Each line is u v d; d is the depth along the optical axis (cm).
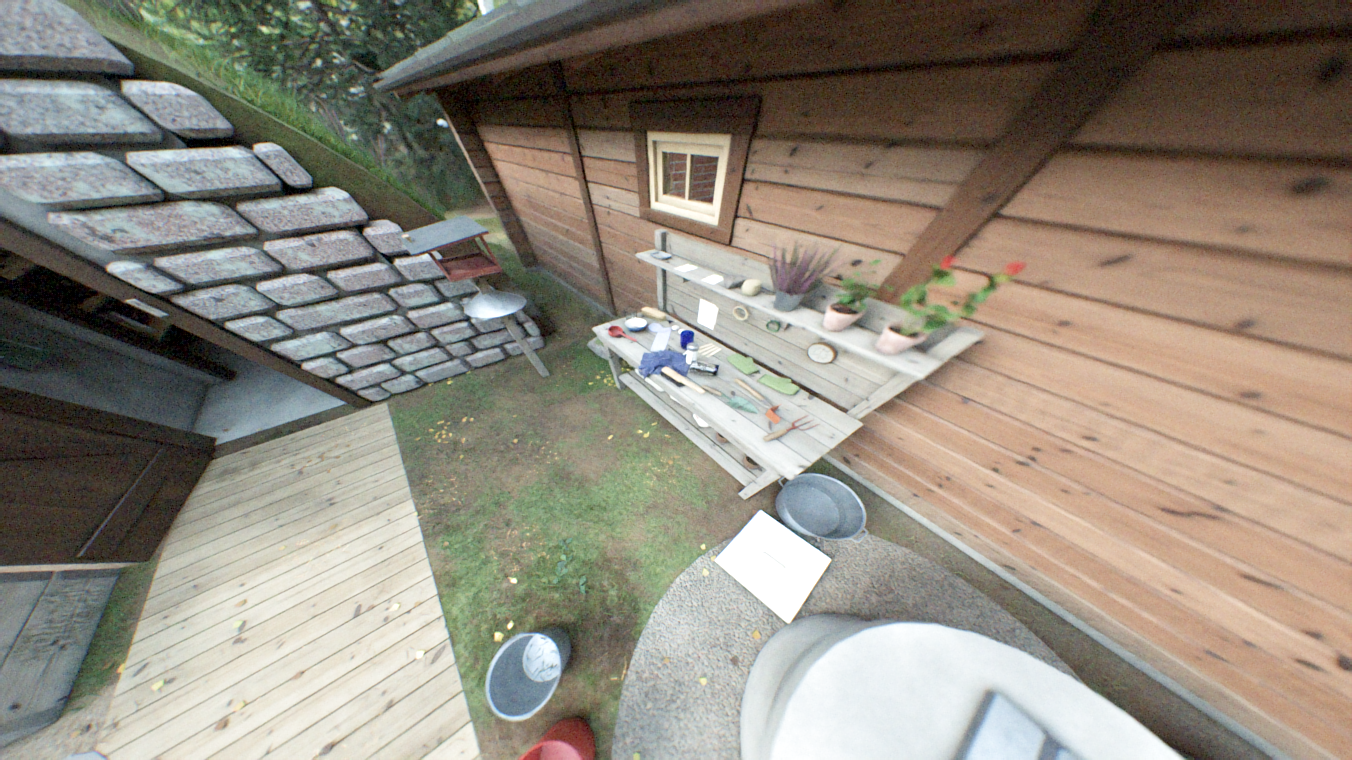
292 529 166.6
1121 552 101.1
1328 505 65.4
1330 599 73.3
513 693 110.6
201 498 180.6
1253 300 57.5
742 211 128.7
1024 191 69.7
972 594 141.6
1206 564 86.6
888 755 72.7
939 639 88.5
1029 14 56.5
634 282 244.2
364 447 207.3
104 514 149.3
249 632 133.5
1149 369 72.2
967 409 109.8
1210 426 70.7
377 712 115.3
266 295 157.6
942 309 74.8
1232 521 77.5
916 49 68.7
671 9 64.0
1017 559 134.4
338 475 191.4
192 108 108.4
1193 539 86.2
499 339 257.2
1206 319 62.4
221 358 285.1
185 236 129.3
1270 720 99.0
